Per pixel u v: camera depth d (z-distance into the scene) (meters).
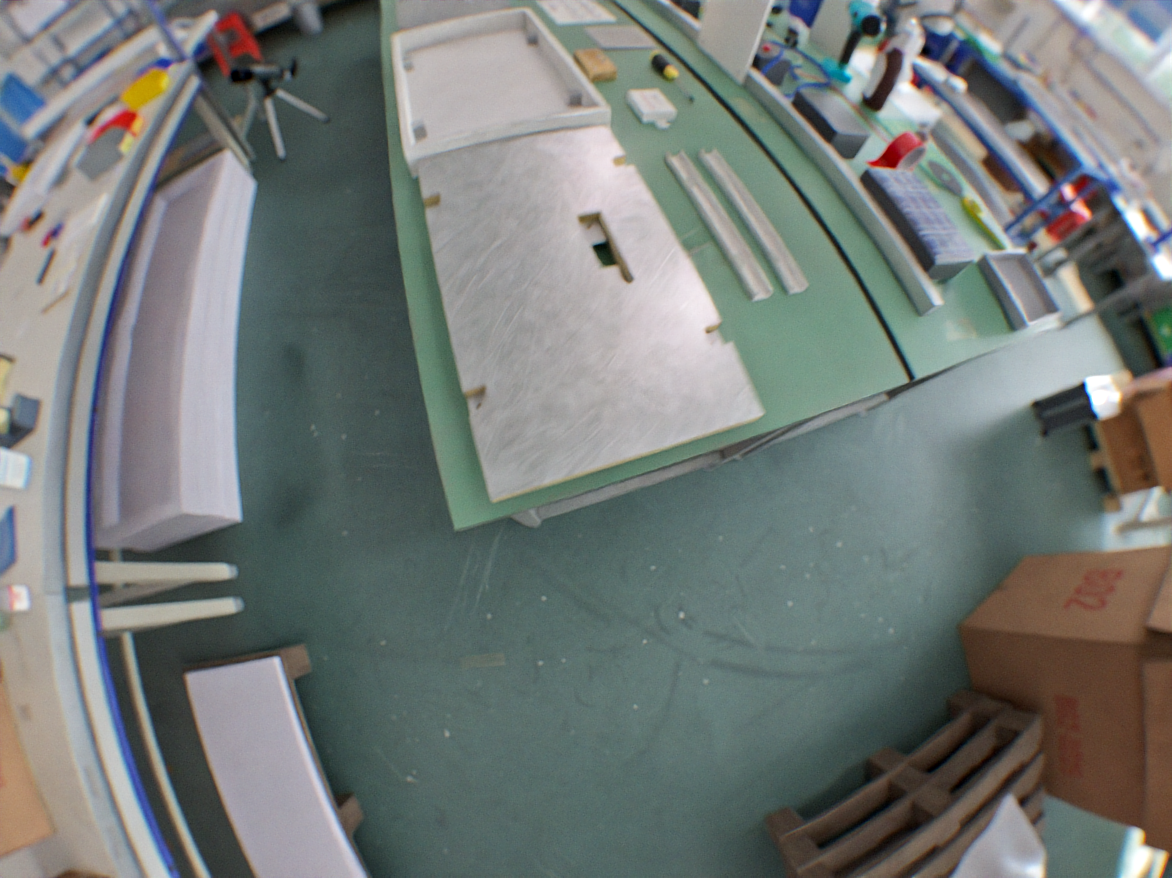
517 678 1.088
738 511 1.225
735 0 0.541
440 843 0.933
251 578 1.124
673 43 0.723
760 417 0.474
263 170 1.615
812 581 1.172
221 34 1.847
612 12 0.771
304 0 1.907
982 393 1.377
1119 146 1.259
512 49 0.687
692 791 1.001
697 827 0.966
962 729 0.907
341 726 1.021
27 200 0.656
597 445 0.421
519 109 0.614
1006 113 1.315
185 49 0.904
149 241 1.243
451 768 1.007
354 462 1.234
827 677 1.092
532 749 1.033
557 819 0.973
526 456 0.416
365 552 1.165
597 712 1.068
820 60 0.764
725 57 0.669
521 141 0.541
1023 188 1.100
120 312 1.086
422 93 0.635
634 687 1.088
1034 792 0.610
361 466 1.231
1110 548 1.193
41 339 0.562
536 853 0.938
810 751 1.028
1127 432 1.073
